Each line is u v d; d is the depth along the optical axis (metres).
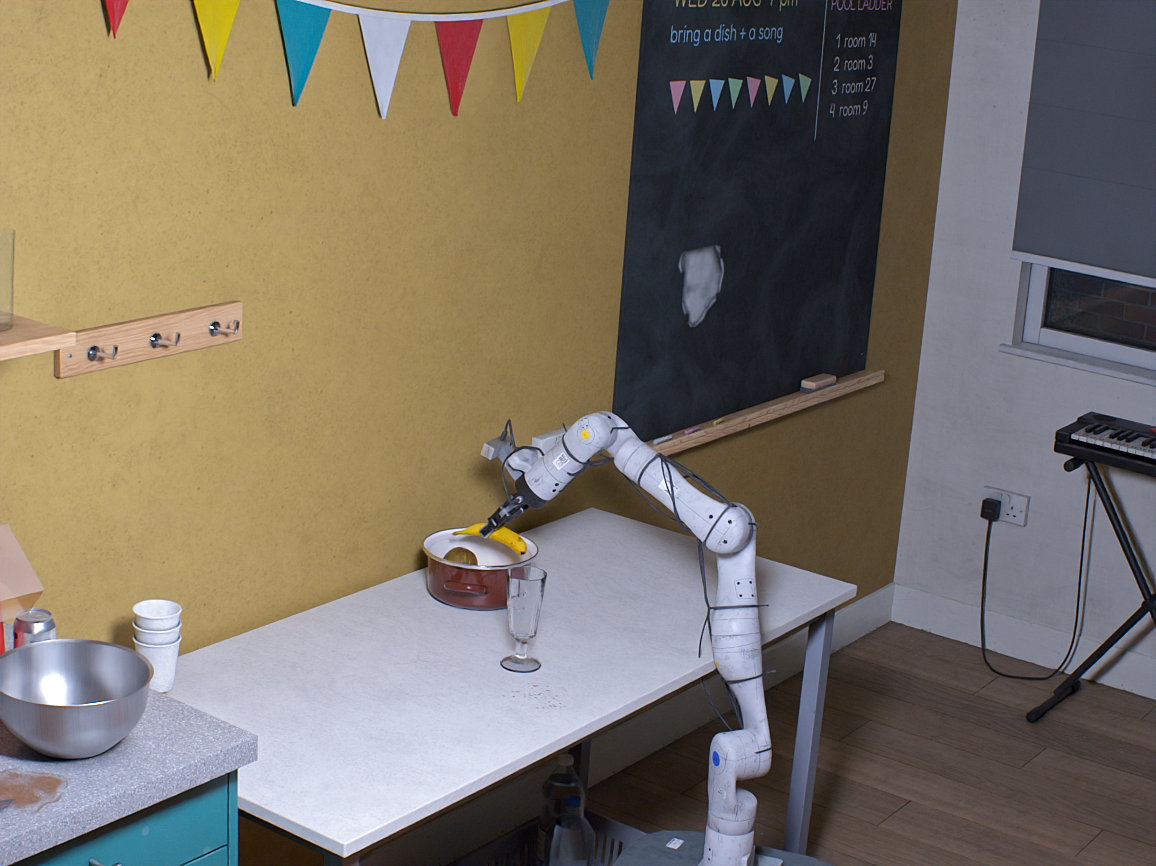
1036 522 5.780
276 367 3.645
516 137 4.078
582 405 4.495
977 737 5.308
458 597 3.880
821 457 5.519
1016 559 5.841
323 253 3.681
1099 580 5.692
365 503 3.943
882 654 5.845
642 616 3.939
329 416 3.797
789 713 5.385
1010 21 5.529
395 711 3.415
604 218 4.402
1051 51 5.459
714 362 4.907
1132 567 5.310
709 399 4.927
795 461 5.397
